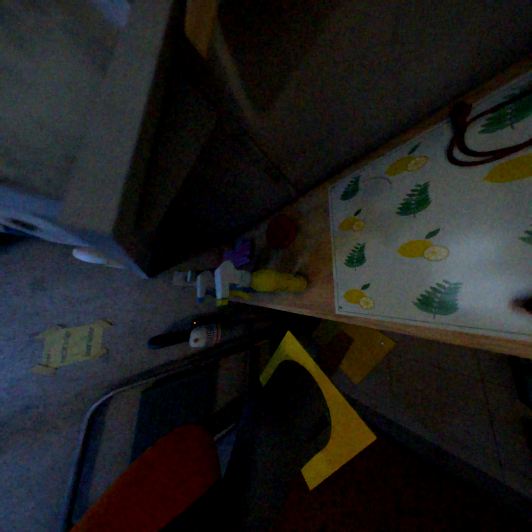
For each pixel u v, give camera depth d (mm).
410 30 144
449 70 169
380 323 213
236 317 814
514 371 499
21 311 335
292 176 334
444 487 536
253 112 214
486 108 166
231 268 189
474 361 567
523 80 150
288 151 274
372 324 221
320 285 300
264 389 365
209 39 107
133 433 458
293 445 269
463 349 590
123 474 174
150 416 458
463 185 171
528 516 454
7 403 313
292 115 217
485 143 163
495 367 532
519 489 470
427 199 193
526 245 136
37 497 330
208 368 601
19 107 67
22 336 333
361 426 295
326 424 332
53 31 75
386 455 636
